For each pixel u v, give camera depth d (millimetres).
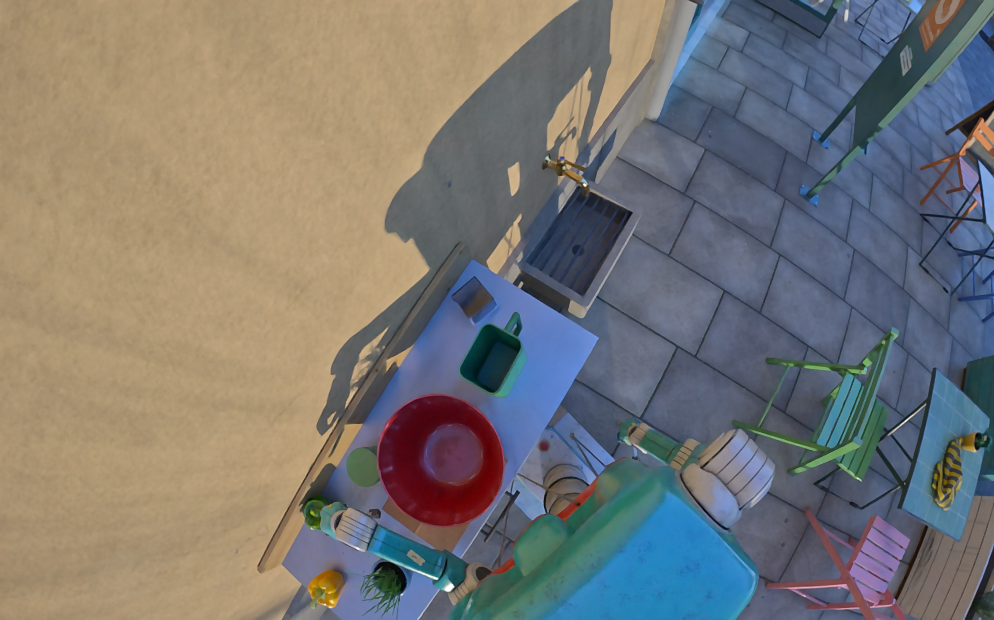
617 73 1389
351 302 658
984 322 1787
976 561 851
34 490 127
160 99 203
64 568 147
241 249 378
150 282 269
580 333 977
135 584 287
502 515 901
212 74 240
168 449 350
